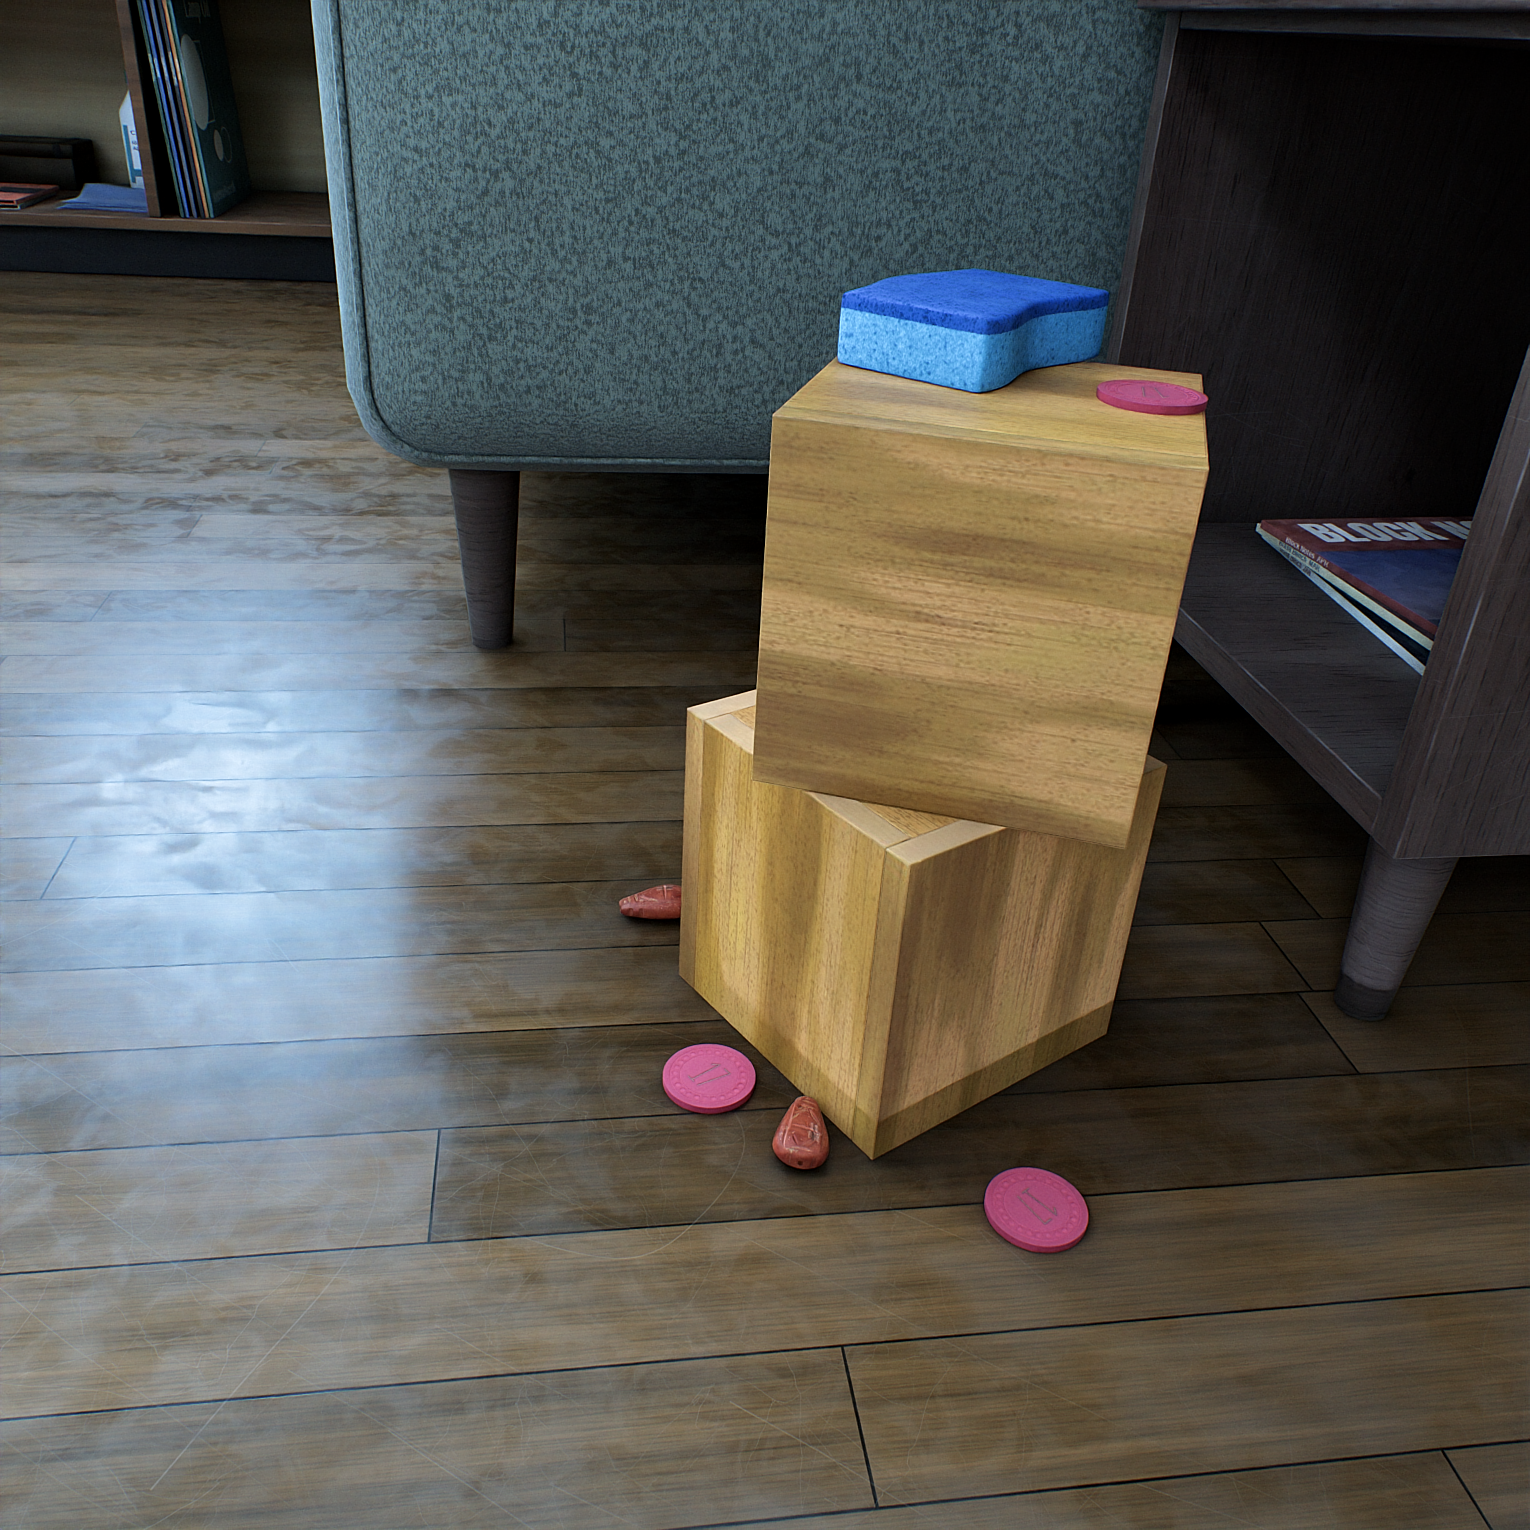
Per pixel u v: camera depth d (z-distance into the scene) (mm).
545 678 898
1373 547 772
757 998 573
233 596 989
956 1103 553
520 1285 471
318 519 1144
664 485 1281
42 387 1460
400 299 769
